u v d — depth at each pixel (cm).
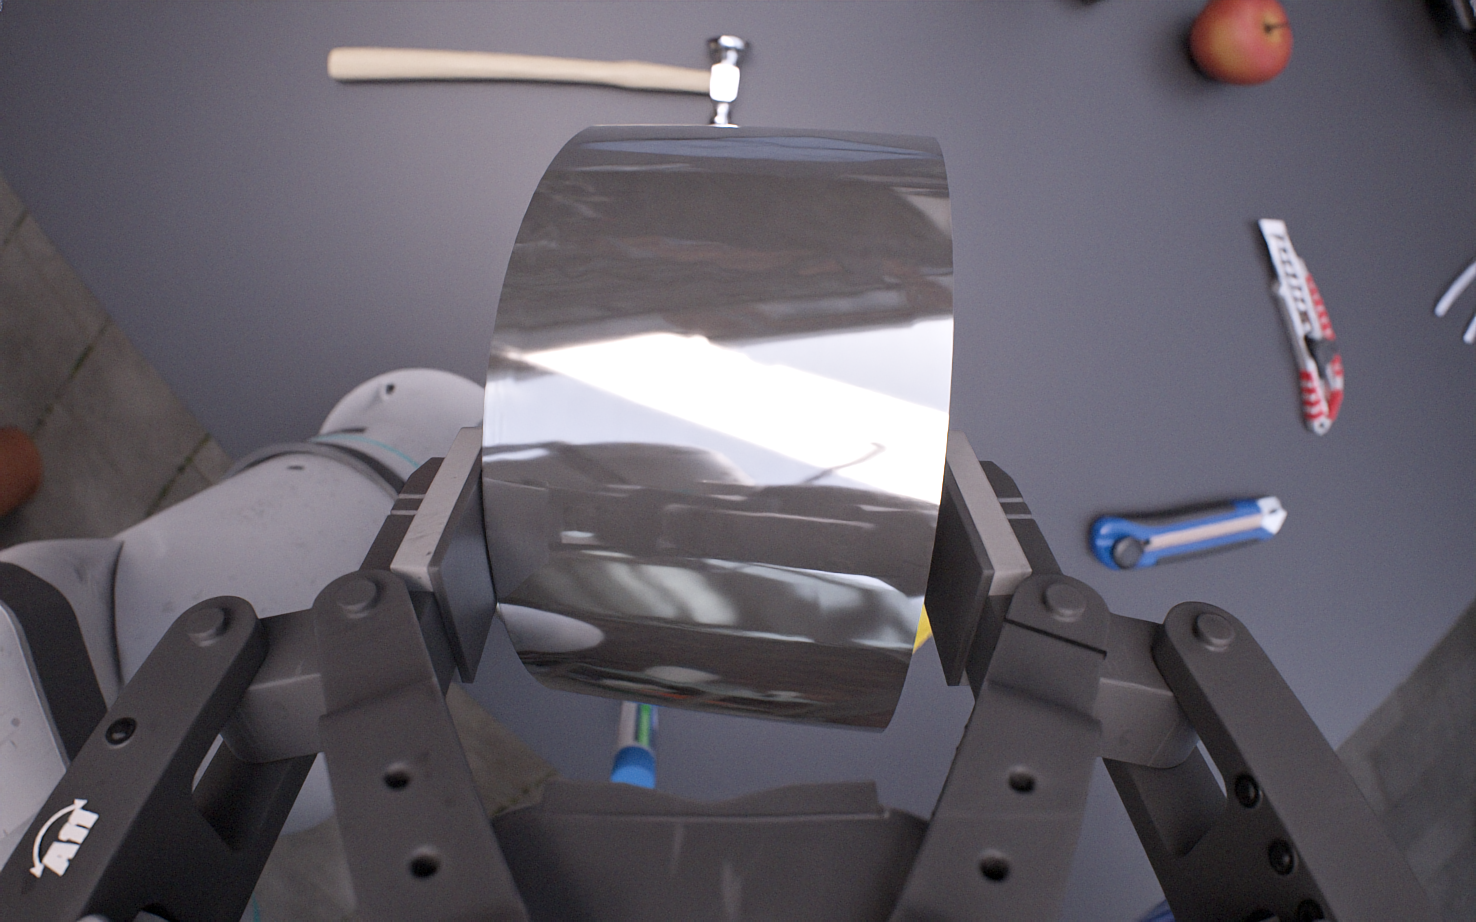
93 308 112.2
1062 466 48.5
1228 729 6.7
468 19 40.2
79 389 115.5
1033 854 5.3
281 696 7.9
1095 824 56.5
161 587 16.8
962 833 5.5
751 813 6.4
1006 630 8.0
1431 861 166.9
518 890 5.6
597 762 52.3
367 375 45.0
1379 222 45.3
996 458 48.2
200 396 44.7
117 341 114.0
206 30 39.0
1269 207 44.8
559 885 5.7
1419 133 43.6
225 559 19.8
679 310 10.2
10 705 9.9
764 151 11.6
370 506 28.3
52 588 11.8
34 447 116.9
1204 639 7.6
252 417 45.2
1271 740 6.5
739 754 52.6
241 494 24.2
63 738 10.7
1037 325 46.2
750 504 10.0
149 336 43.5
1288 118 43.3
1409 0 41.0
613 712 51.3
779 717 12.8
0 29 37.2
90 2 37.6
